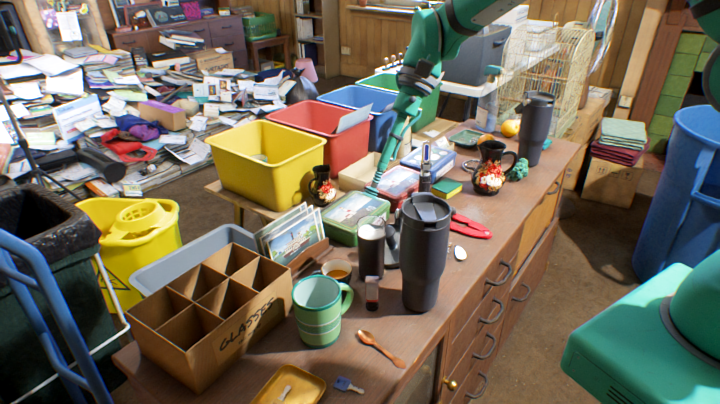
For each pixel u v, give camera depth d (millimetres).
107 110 3092
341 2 4919
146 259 1766
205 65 4067
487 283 1092
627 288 2090
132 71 3612
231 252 931
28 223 1364
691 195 1692
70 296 1240
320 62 5445
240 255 930
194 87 3395
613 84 3678
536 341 1815
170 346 699
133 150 2860
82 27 3689
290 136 1811
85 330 1312
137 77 3550
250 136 1876
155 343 734
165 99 3363
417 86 748
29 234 1374
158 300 806
